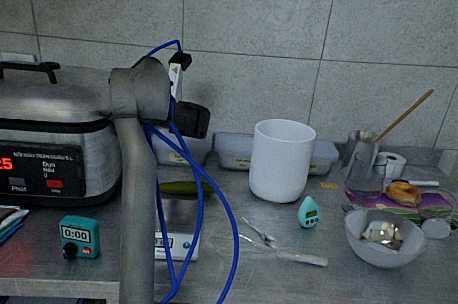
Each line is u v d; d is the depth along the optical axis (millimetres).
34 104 786
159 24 1107
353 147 1111
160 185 989
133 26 1110
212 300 742
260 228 901
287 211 973
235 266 573
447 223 894
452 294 768
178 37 1121
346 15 1091
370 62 1150
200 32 1114
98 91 857
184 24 1105
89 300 1516
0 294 736
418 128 1240
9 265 748
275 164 932
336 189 1092
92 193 887
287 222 931
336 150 1249
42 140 814
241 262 794
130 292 507
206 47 1132
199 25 1106
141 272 509
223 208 963
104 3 1085
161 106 513
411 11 1087
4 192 858
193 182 994
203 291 732
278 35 1115
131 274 507
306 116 1225
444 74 1164
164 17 1098
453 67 1157
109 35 1122
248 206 980
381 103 1204
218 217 928
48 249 791
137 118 514
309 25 1103
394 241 872
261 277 761
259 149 947
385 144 1266
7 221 827
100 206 934
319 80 1173
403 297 748
